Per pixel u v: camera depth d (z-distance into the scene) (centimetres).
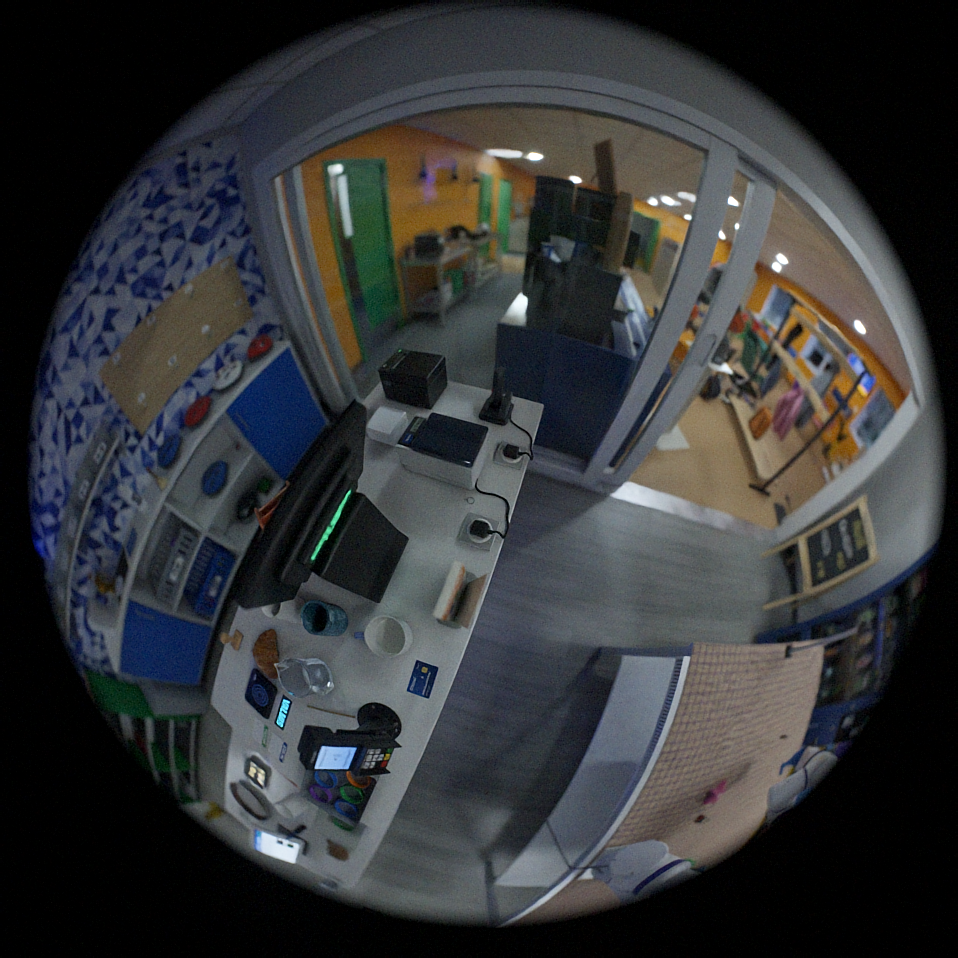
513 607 134.2
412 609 55.1
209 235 49.7
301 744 17.4
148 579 54.6
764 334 322.4
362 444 51.1
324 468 35.5
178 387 76.0
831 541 68.1
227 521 131.7
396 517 68.3
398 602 55.7
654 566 145.7
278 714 31.9
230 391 101.6
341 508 41.4
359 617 52.5
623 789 47.7
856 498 58.4
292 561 31.4
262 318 122.0
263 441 131.8
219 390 96.2
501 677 111.1
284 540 29.8
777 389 323.1
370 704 39.8
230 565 113.9
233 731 26.5
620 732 72.2
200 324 76.0
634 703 81.1
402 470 76.7
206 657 76.5
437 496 72.4
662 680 86.1
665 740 35.9
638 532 159.9
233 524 134.8
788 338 135.9
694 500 173.9
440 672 46.9
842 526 60.2
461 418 89.0
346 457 41.7
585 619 129.3
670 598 132.2
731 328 113.3
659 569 144.2
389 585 57.9
